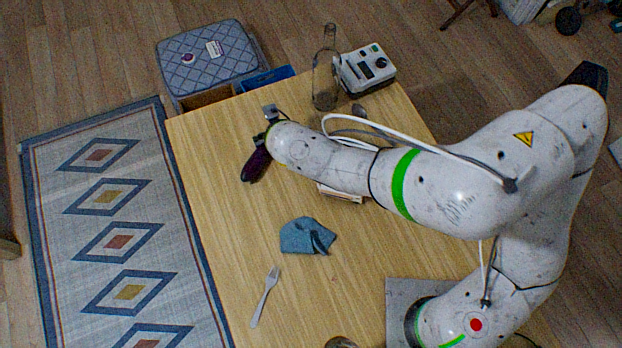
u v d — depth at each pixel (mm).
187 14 2361
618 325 1652
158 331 1633
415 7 2395
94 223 1822
